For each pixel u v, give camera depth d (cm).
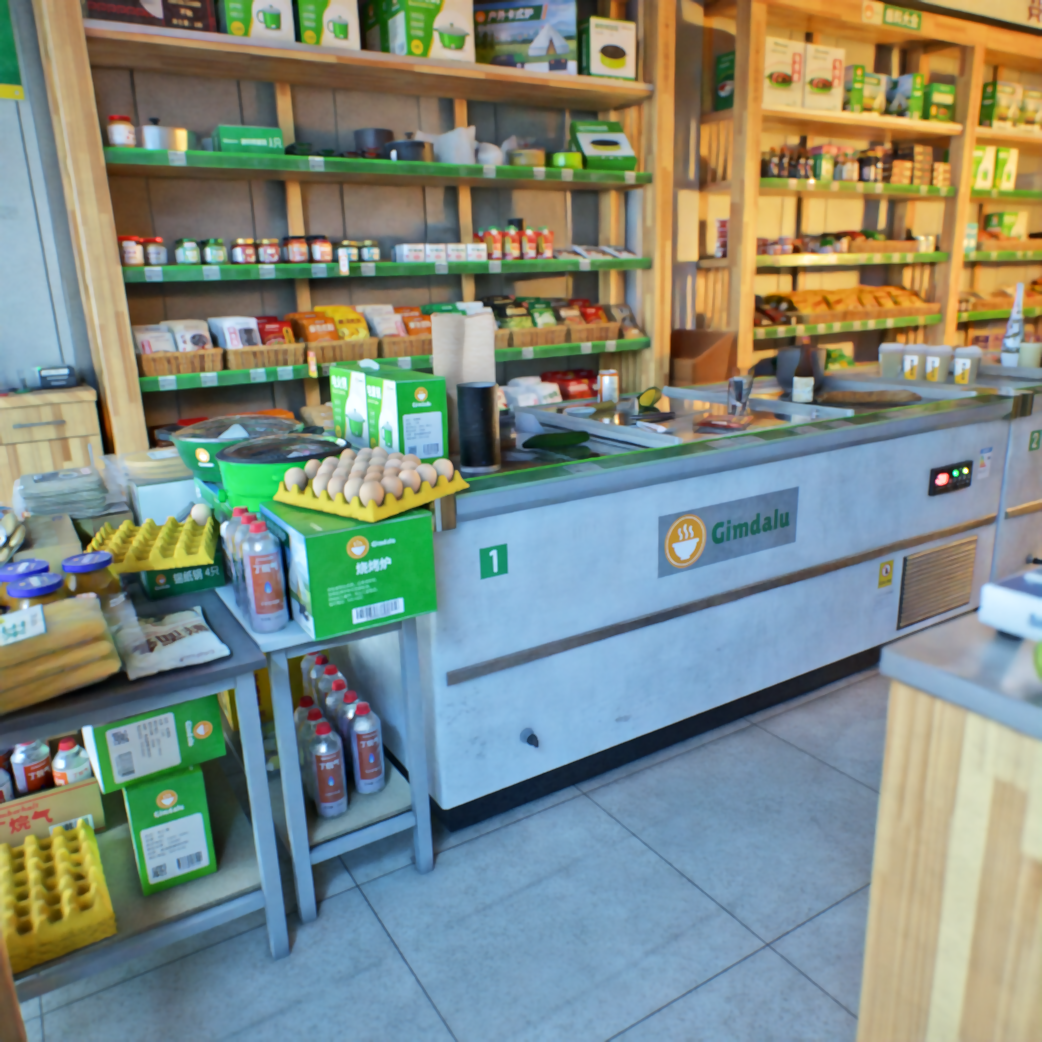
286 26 315.1
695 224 470.0
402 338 363.6
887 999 99.6
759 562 227.4
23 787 173.7
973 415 260.7
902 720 91.2
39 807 167.9
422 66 343.0
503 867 185.0
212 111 347.0
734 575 223.2
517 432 276.1
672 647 216.8
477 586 180.8
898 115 511.2
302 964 160.3
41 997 154.7
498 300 409.3
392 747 212.3
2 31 305.1
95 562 154.3
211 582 178.5
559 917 170.0
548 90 384.7
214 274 318.3
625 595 204.1
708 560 216.8
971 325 652.1
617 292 459.4
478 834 196.4
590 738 208.4
